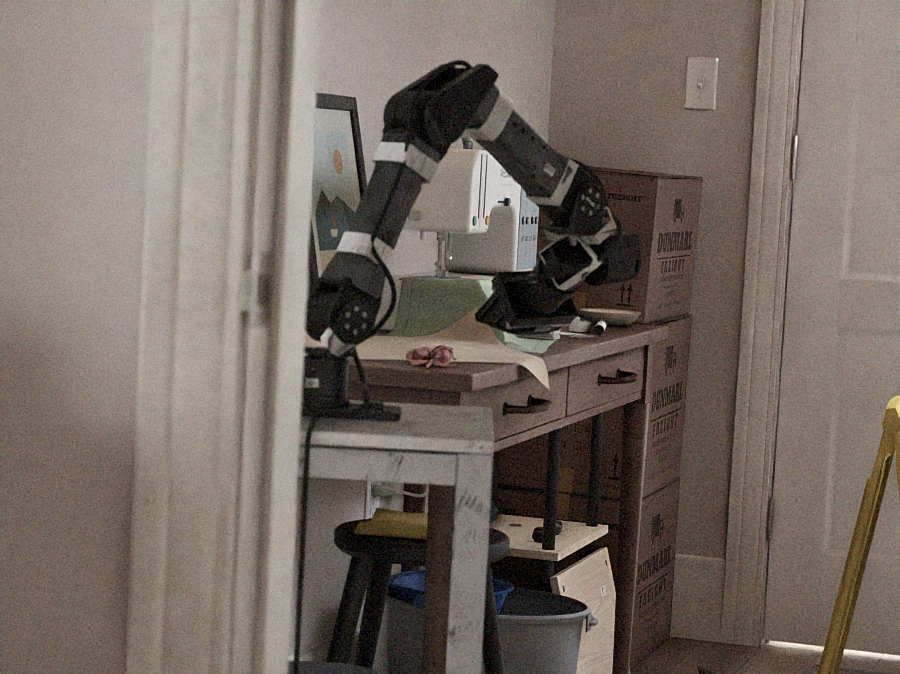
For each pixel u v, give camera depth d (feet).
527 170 9.344
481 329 11.781
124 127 6.141
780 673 15.842
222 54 5.997
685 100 16.631
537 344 11.888
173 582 6.124
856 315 16.362
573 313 9.820
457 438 8.390
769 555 16.657
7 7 6.226
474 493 8.400
